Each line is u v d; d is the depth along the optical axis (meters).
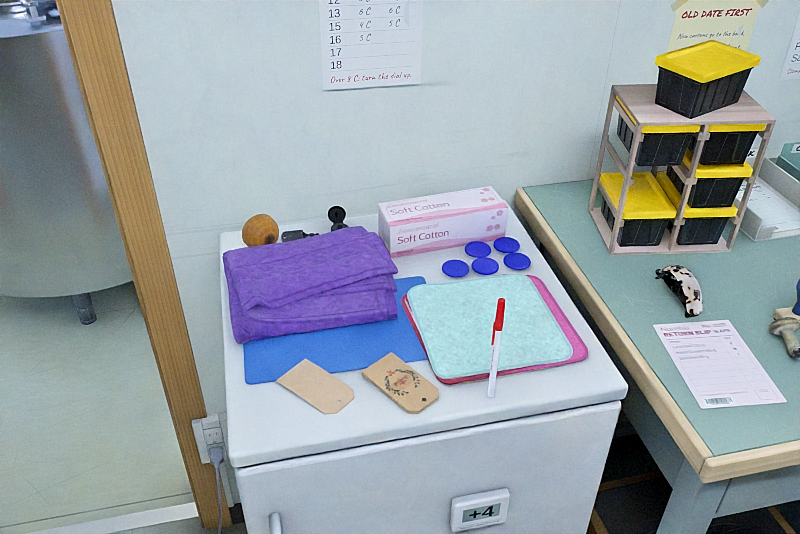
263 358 0.891
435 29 1.048
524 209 1.206
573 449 0.910
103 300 2.241
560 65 1.128
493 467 0.894
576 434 0.892
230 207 1.145
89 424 1.842
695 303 0.944
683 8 1.117
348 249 1.027
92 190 1.868
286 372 0.872
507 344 0.905
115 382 1.960
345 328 0.936
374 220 1.148
